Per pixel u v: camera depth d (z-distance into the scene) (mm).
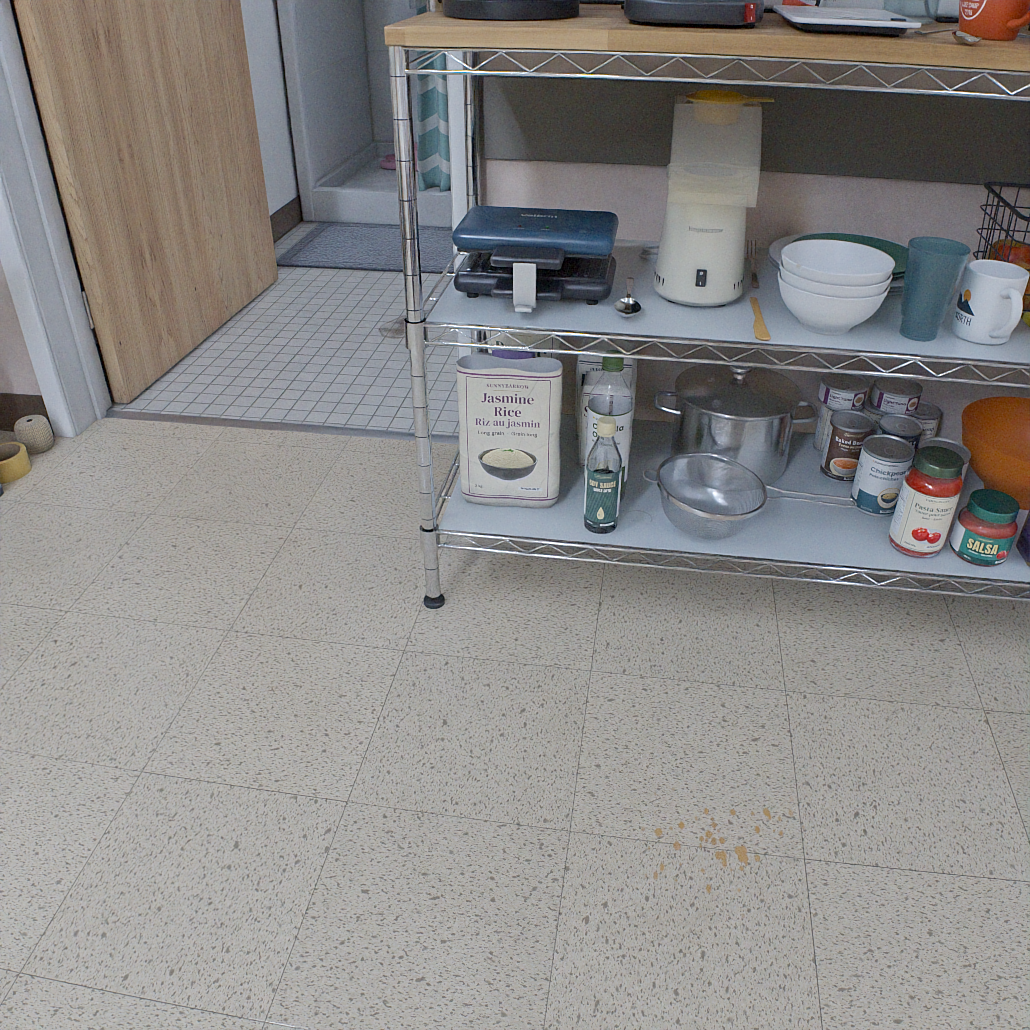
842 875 1111
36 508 1795
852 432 1527
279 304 2732
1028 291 1288
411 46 1057
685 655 1448
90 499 1824
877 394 1595
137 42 2016
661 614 1533
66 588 1581
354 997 981
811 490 1565
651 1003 978
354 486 1868
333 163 3657
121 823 1170
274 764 1258
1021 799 1204
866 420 1559
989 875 1106
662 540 1439
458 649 1459
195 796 1209
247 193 2629
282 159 3251
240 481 1883
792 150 1471
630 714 1341
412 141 1125
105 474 1905
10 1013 953
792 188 1519
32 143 1770
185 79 2231
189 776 1237
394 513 1785
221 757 1267
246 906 1073
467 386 1404
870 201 1511
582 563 1651
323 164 3549
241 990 985
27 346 1917
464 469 1487
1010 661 1433
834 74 1410
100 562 1646
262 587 1589
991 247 1336
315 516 1775
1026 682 1393
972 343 1213
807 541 1438
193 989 985
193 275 2389
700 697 1371
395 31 1043
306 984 993
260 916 1062
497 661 1436
